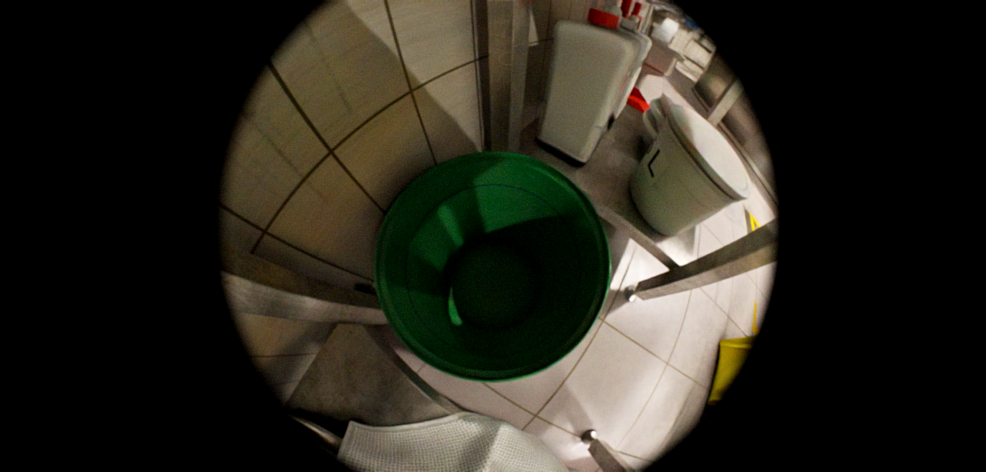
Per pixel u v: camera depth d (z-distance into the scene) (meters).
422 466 0.122
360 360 0.223
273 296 0.095
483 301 0.456
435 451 0.152
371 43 0.113
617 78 0.200
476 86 0.275
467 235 0.456
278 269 0.115
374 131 0.188
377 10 0.091
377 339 0.252
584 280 0.252
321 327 0.247
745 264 0.129
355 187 0.208
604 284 0.208
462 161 0.291
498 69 0.218
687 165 0.192
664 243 0.305
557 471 0.141
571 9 0.281
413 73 0.177
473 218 0.414
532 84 0.400
